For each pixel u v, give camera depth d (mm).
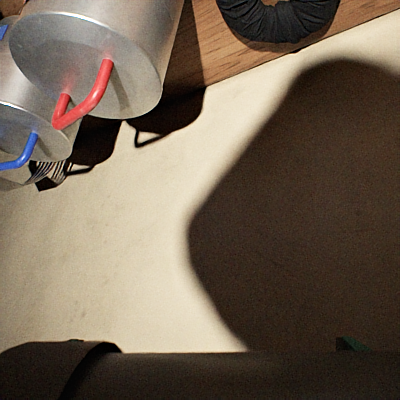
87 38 294
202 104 514
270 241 364
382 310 281
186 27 435
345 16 389
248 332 341
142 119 596
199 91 530
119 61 309
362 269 301
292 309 324
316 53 421
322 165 360
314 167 365
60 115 351
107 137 644
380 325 278
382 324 277
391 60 358
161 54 330
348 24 396
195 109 520
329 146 364
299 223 352
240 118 457
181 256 429
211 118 491
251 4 372
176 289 415
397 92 341
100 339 460
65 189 667
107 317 467
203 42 451
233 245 389
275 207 375
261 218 381
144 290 445
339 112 372
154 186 510
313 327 307
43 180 738
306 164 372
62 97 357
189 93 544
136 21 304
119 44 297
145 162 545
